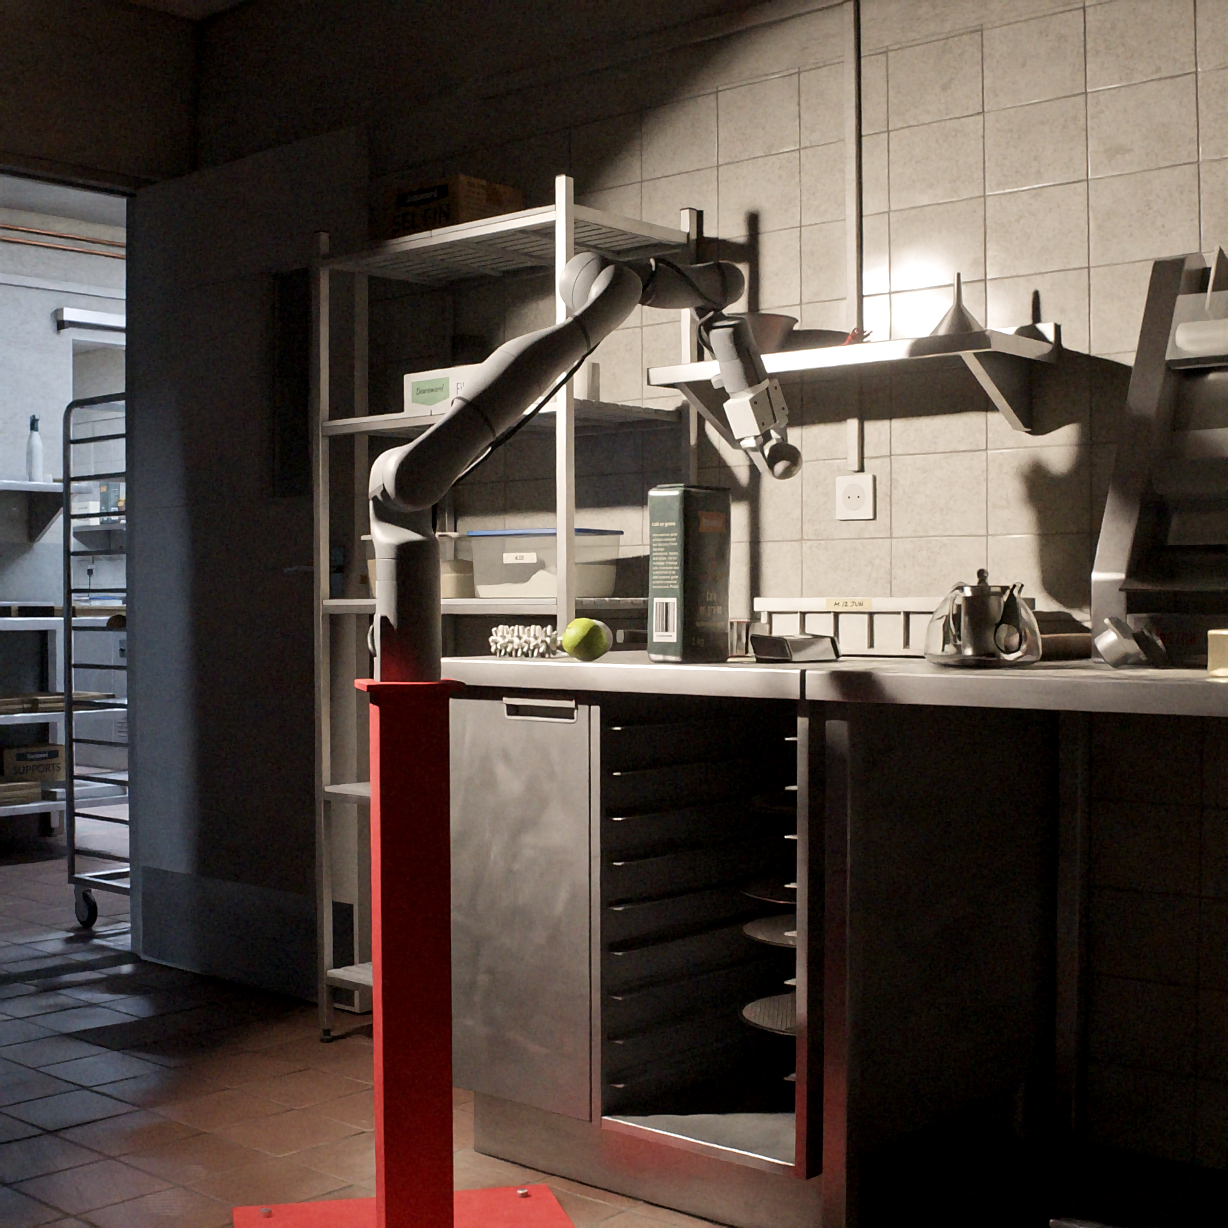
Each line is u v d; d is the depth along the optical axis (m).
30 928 5.043
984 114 3.091
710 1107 2.747
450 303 3.990
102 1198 2.737
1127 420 2.637
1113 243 2.930
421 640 2.419
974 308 3.114
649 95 3.609
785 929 2.864
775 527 3.420
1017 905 2.904
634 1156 2.754
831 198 3.314
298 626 4.100
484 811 2.861
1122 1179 2.806
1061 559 3.012
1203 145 2.817
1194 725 2.855
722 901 2.930
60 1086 3.379
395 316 4.149
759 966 3.013
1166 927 2.893
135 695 4.633
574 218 3.269
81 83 4.401
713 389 3.361
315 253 3.709
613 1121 2.686
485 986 2.869
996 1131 3.085
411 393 3.629
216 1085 3.404
